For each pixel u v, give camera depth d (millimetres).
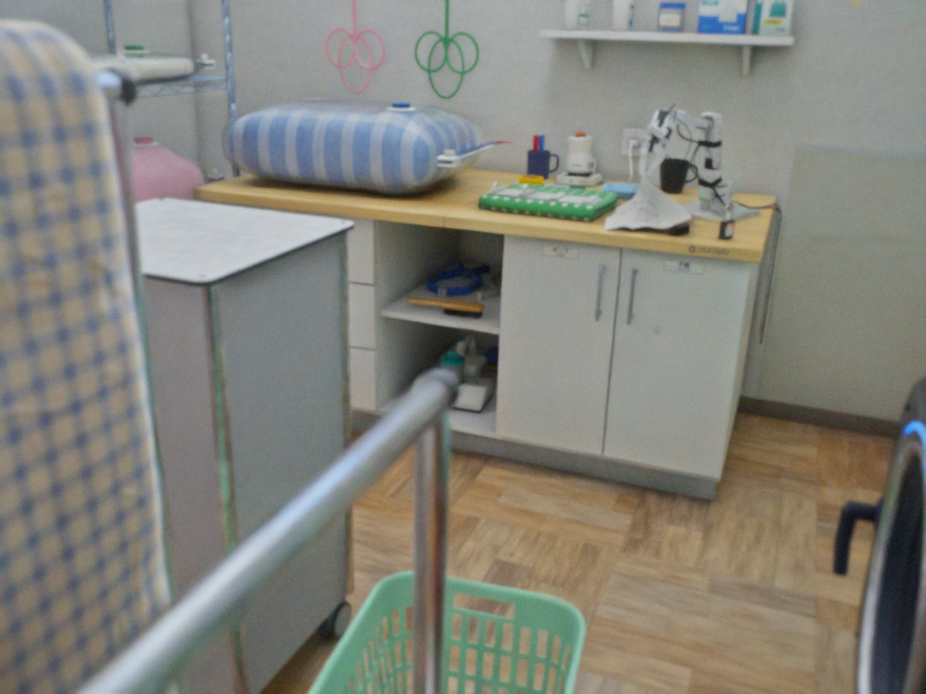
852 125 2558
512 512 2321
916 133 2504
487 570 2074
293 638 1645
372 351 2577
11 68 620
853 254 2667
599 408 2364
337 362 1632
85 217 687
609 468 2489
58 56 663
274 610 1563
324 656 1782
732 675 1760
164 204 1692
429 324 2944
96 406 721
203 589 470
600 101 2801
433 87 2947
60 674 729
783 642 1858
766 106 2626
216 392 1297
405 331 2762
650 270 2192
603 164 2861
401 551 2139
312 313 1521
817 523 2307
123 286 748
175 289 1265
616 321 2267
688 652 1821
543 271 2298
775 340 2836
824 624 1917
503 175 2908
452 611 1587
